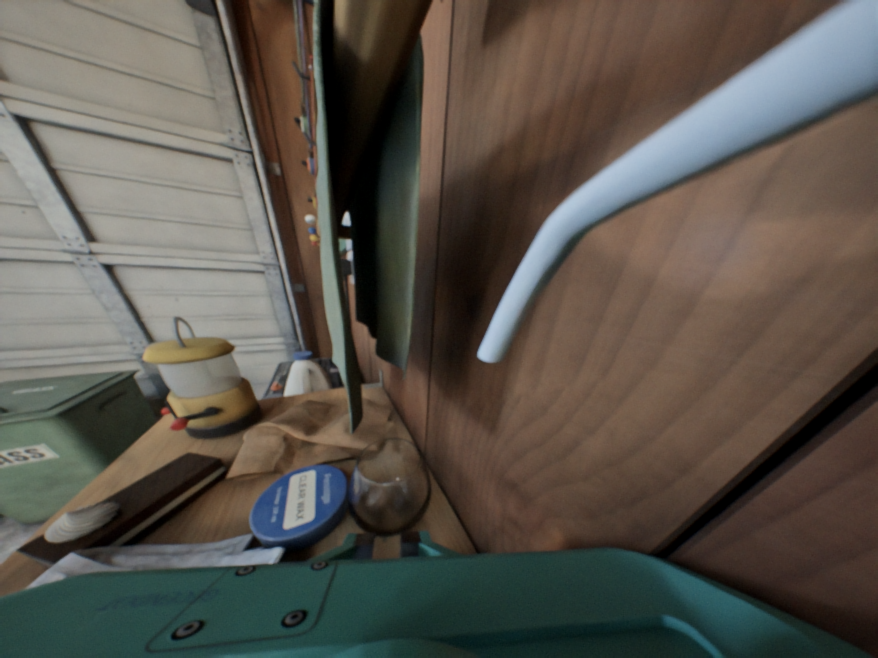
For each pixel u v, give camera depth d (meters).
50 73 0.691
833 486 0.053
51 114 0.706
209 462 0.279
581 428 0.108
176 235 0.947
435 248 0.213
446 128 0.171
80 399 0.688
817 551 0.056
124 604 0.056
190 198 0.917
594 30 0.081
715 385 0.068
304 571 0.070
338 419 0.387
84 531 0.194
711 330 0.067
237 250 1.046
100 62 0.712
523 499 0.154
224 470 0.293
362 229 0.178
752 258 0.059
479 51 0.129
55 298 0.893
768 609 0.054
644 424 0.085
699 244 0.066
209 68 0.783
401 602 0.059
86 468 0.717
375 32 0.060
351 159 0.124
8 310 0.860
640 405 0.086
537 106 0.104
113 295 0.932
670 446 0.079
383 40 0.062
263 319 1.212
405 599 0.060
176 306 1.048
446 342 0.222
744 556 0.067
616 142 0.080
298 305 1.271
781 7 0.050
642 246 0.078
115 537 0.206
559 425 0.119
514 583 0.068
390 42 0.062
